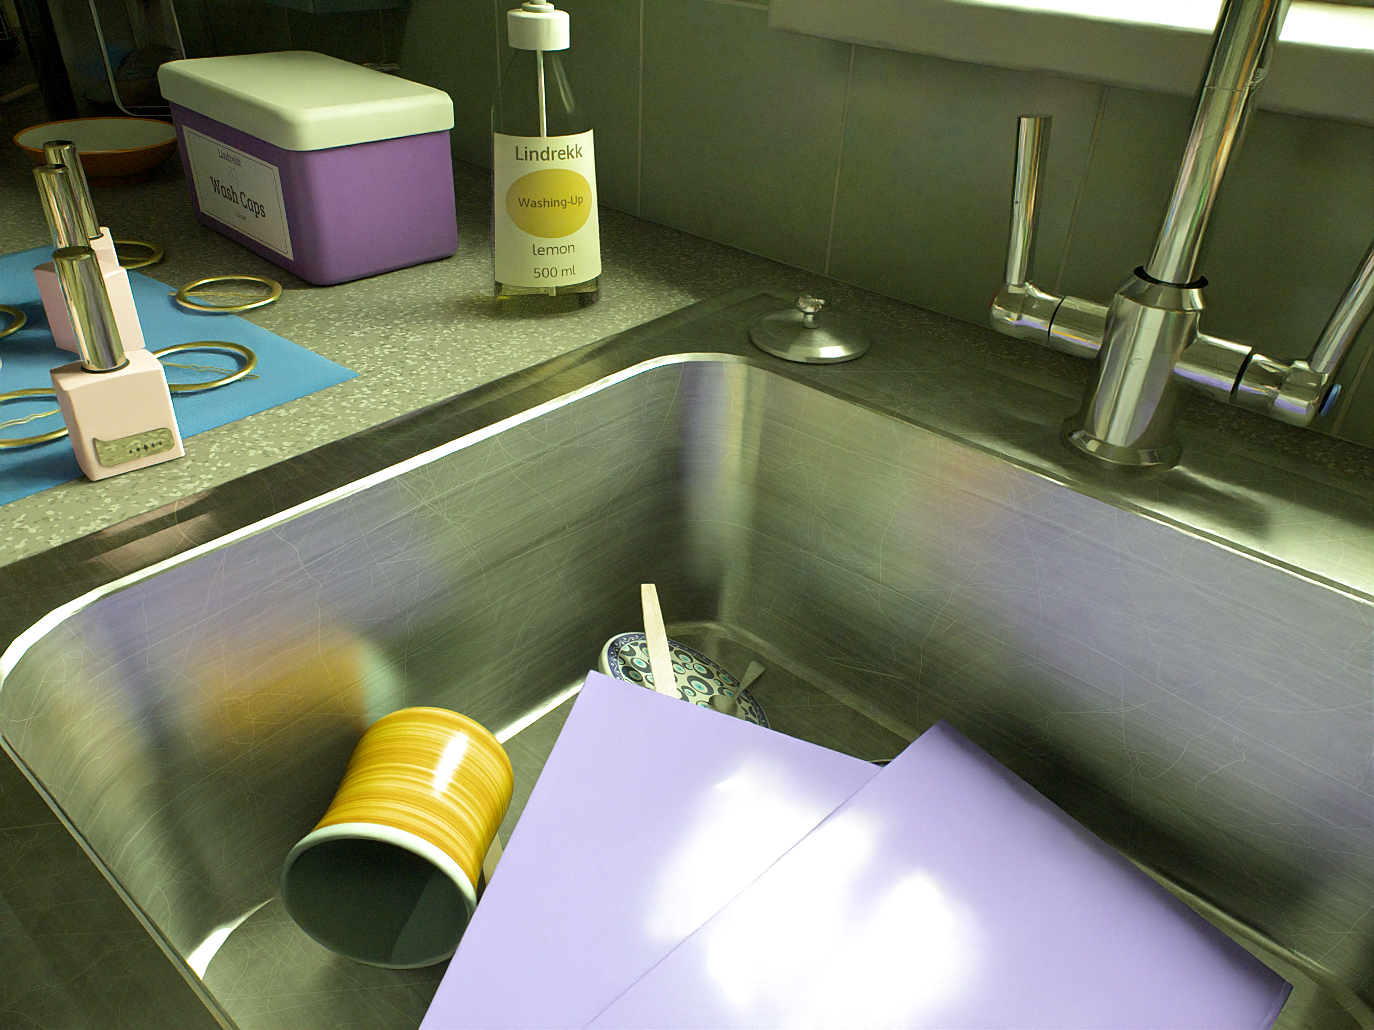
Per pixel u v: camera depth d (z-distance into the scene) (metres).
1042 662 0.497
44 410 0.476
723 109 0.677
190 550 0.388
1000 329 0.496
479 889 0.470
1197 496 0.453
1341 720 0.416
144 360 0.427
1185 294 0.433
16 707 0.336
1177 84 0.478
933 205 0.604
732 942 0.392
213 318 0.572
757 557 0.600
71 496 0.419
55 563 0.375
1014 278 0.487
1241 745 0.446
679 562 0.614
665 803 0.446
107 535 0.390
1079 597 0.474
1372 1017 0.437
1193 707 0.455
